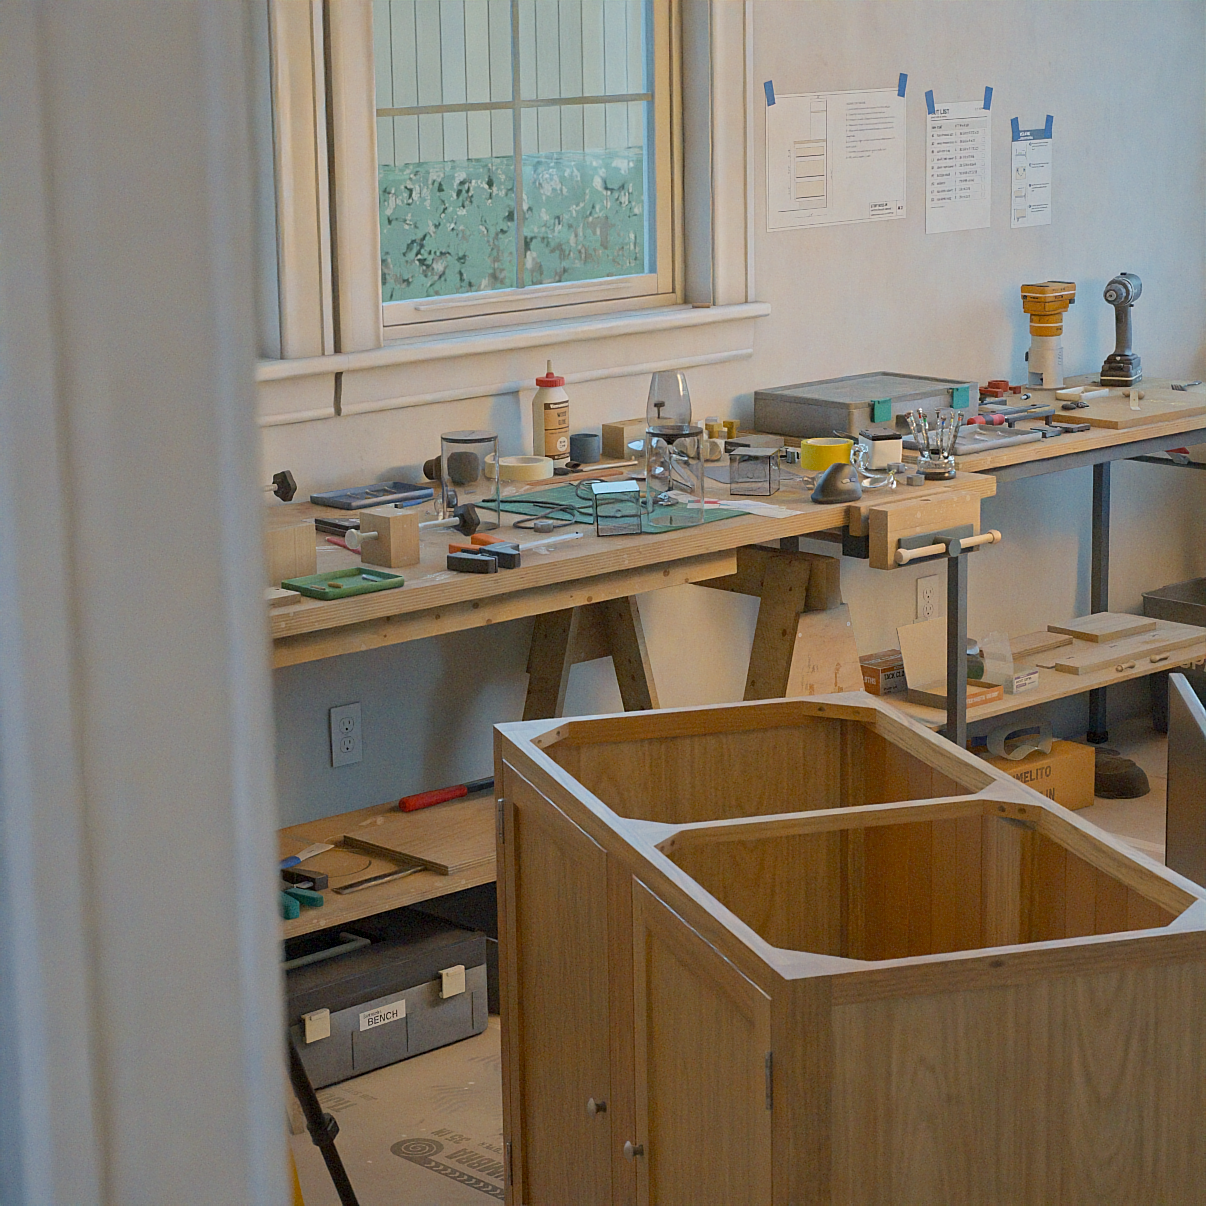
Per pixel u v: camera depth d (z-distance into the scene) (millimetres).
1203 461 7597
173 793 973
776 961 3241
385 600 4858
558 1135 4121
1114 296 6877
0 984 945
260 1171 1021
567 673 6006
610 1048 3823
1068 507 7260
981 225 6906
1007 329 7019
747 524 5392
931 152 6759
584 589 5231
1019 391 6896
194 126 947
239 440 973
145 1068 978
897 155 6686
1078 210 7133
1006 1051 3286
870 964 3227
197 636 973
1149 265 7343
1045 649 6857
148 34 928
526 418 6061
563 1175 4112
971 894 4054
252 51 5553
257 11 5525
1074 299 6949
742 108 6325
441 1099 5094
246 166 961
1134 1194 3368
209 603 976
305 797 5815
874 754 4345
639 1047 3704
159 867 972
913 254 6767
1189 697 5141
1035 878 3845
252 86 5569
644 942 3652
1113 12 7120
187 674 972
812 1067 3213
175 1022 986
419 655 5958
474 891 5778
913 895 4246
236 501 976
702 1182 3535
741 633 6562
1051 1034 3299
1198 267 7474
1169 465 7028
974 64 6817
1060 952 3274
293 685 5758
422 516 5516
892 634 6895
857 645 6820
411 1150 4879
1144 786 6843
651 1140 3700
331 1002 5122
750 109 6334
